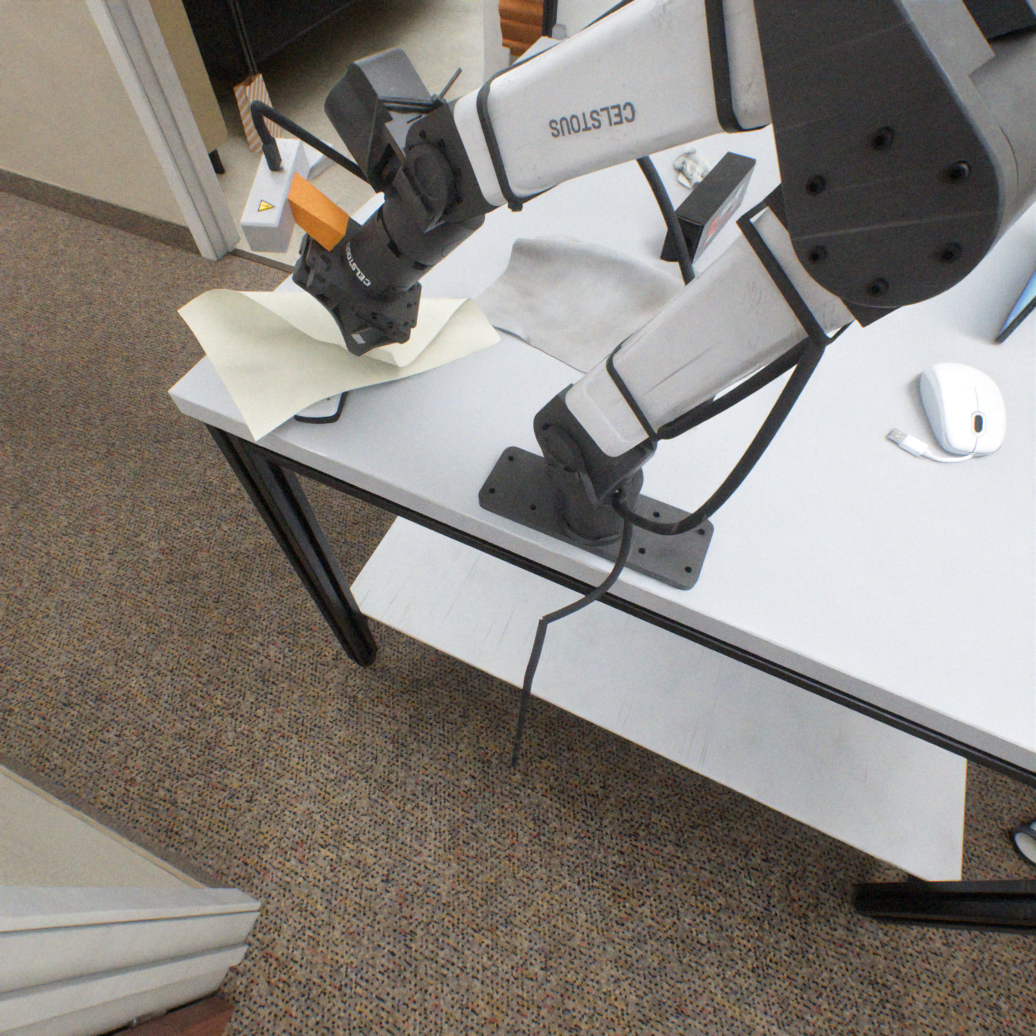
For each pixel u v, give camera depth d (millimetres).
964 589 510
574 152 291
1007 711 456
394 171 423
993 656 479
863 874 1154
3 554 1489
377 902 1117
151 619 1404
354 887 1129
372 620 1412
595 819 1196
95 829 1075
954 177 172
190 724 1280
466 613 1175
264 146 408
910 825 990
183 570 1473
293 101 2748
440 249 437
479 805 1206
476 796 1215
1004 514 551
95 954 665
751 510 549
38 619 1400
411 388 623
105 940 674
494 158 317
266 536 1528
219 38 2558
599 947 1086
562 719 1298
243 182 2386
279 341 649
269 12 2712
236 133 2588
